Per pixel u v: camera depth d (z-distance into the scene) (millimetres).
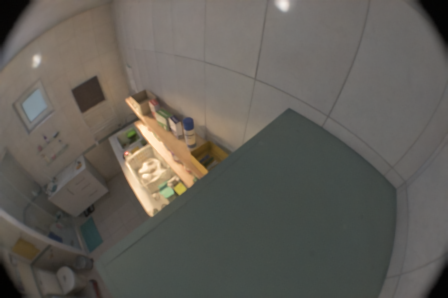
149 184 1240
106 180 2304
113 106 1767
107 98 1566
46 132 998
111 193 2179
